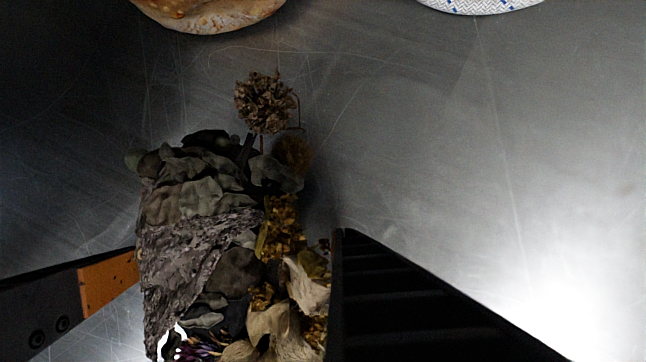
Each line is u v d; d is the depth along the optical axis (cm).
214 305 9.0
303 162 10.0
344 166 11.8
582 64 10.9
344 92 12.1
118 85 13.5
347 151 11.9
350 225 11.6
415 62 11.8
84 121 13.6
